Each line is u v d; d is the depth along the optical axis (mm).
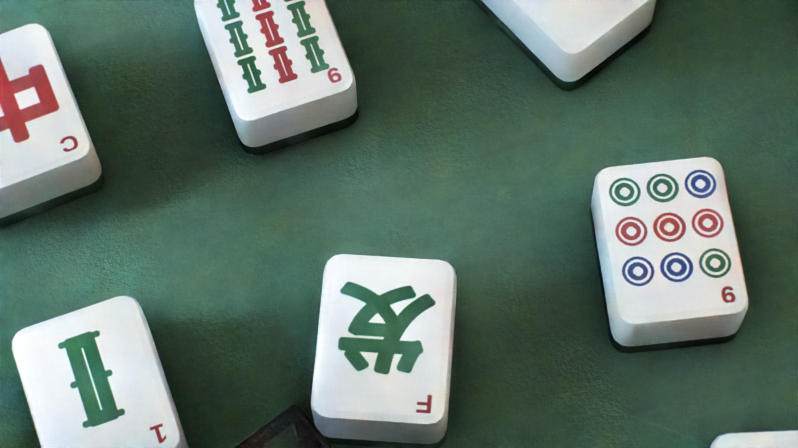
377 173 464
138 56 479
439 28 479
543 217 458
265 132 455
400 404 419
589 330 447
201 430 440
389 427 420
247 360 446
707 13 479
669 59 474
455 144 467
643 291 428
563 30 454
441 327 426
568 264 453
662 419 438
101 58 479
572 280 452
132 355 426
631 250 432
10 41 458
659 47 475
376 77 475
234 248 458
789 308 447
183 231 460
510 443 437
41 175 445
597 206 439
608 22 455
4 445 440
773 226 456
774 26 477
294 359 446
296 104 449
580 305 449
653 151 464
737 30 477
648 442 436
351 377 422
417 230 458
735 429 436
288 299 452
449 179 463
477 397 441
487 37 478
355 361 423
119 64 478
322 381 422
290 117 452
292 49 455
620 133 466
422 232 458
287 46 455
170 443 417
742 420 437
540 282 452
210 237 459
